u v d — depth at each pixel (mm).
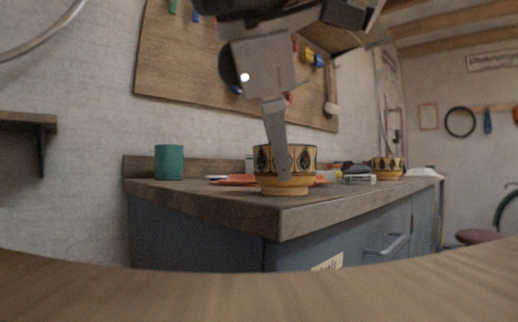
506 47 1930
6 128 423
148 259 531
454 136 2369
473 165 2266
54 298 109
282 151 260
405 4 1786
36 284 119
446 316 98
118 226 662
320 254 303
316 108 1361
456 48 2366
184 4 800
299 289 151
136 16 698
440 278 142
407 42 2695
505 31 1897
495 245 183
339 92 1609
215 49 898
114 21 649
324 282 160
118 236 659
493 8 1597
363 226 400
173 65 779
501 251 166
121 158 679
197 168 837
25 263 144
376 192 397
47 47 519
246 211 262
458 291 120
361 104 1868
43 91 521
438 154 2575
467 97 2312
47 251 514
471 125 2287
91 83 614
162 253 464
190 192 355
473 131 2218
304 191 321
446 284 132
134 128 708
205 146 887
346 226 354
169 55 768
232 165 942
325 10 191
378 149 2106
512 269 129
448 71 2462
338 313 119
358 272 172
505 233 1944
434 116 2606
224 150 945
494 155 2092
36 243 496
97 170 628
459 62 2355
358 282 155
